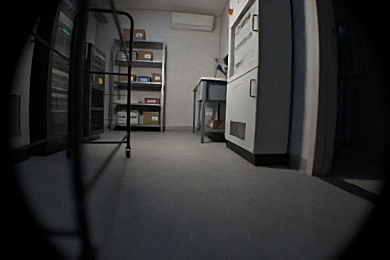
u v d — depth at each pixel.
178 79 3.780
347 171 1.183
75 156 0.309
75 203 0.308
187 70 3.795
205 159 1.477
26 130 1.095
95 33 3.445
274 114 1.321
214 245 0.490
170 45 3.706
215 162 1.397
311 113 1.133
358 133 2.026
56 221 0.516
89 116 1.960
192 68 3.807
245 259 0.433
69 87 0.299
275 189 0.904
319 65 1.063
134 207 0.681
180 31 3.716
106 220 0.574
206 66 3.848
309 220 0.607
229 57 1.999
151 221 0.596
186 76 3.800
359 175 1.079
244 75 1.535
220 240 0.513
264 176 1.105
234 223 0.604
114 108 3.626
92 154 1.462
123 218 0.598
